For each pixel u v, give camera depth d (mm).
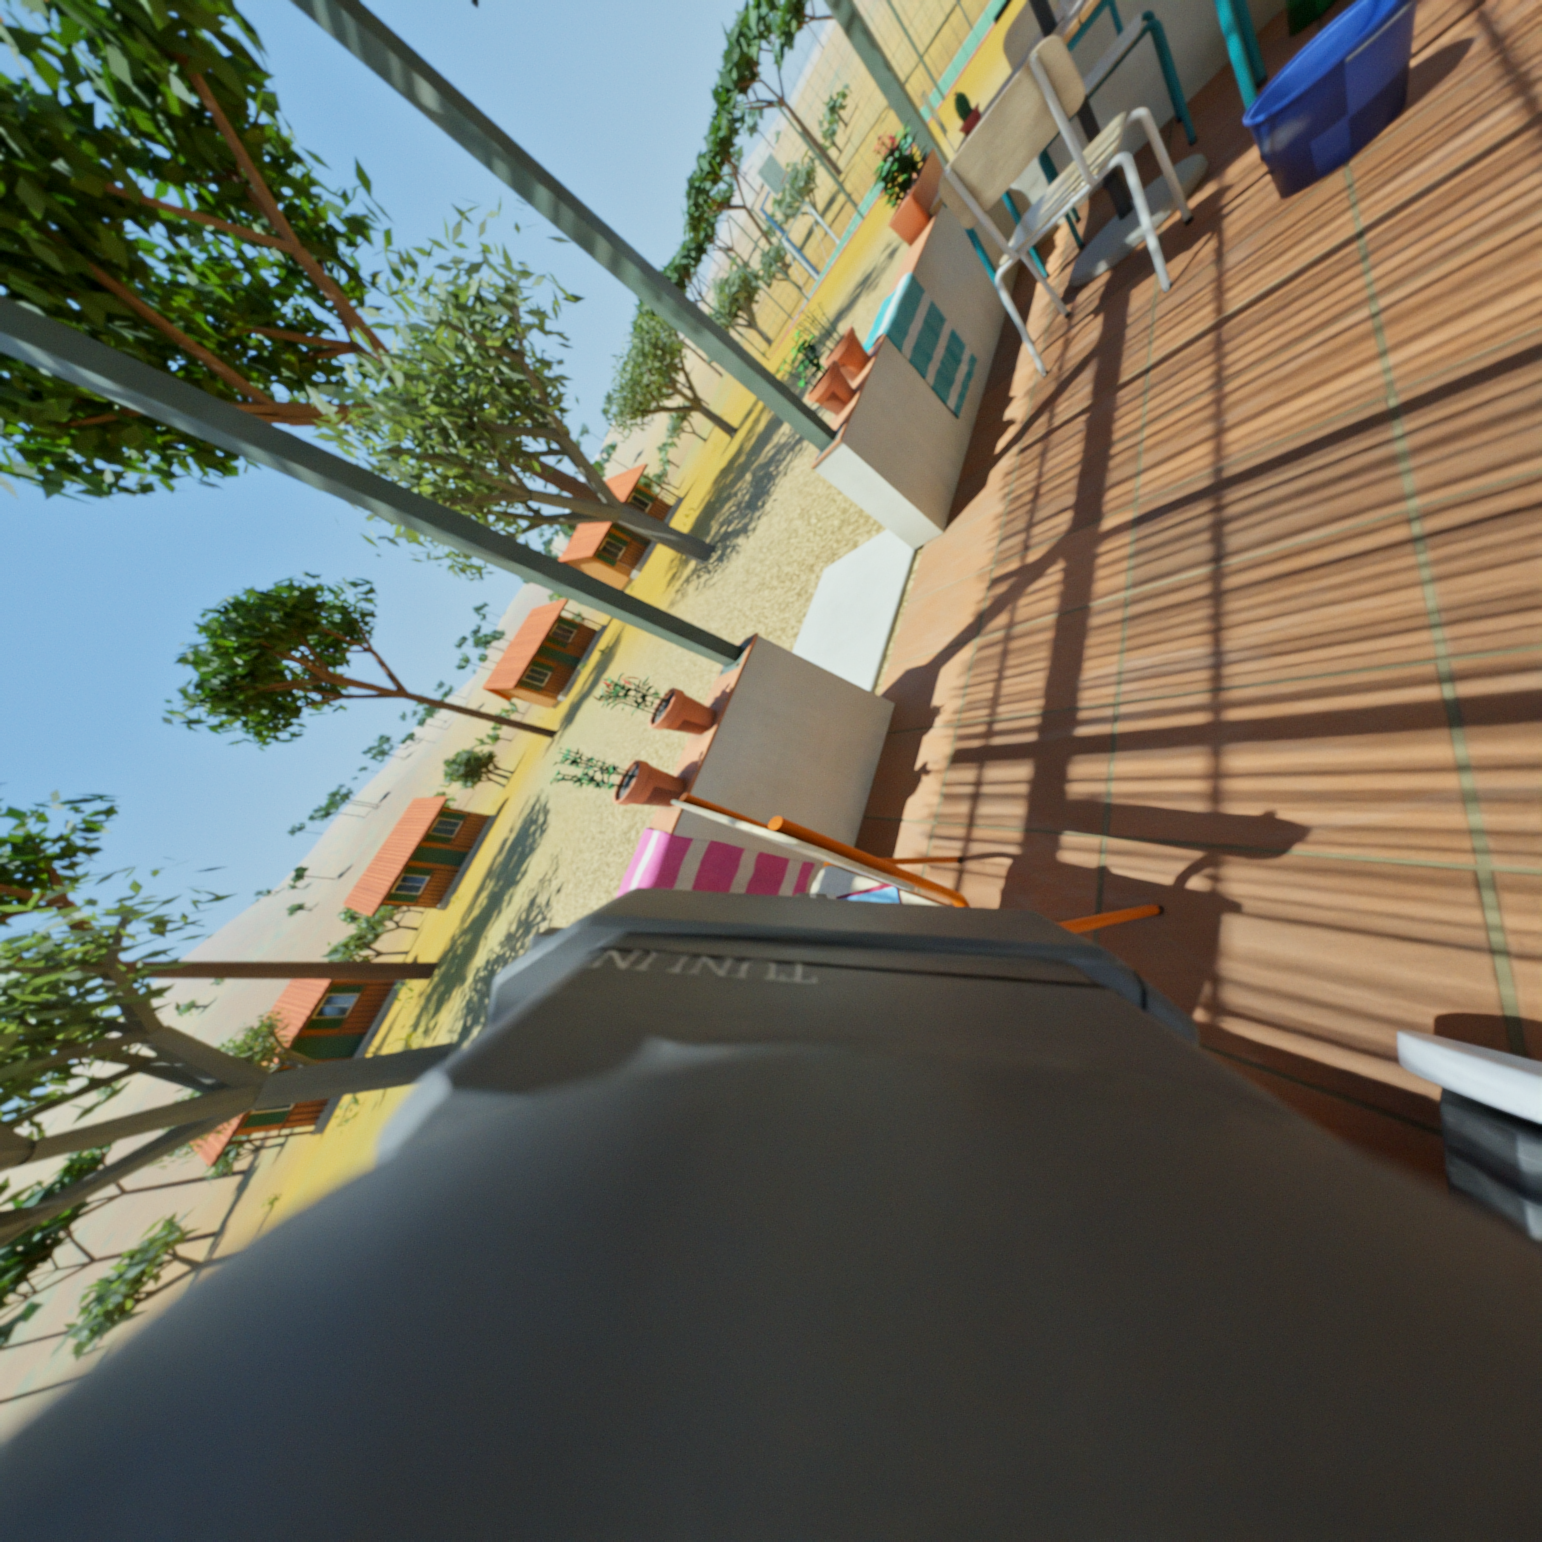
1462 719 609
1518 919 513
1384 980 562
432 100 976
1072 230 2019
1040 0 1365
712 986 56
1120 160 1275
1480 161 914
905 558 2010
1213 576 946
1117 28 1699
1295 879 659
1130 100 1956
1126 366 1459
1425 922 559
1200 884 738
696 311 1298
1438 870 569
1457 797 583
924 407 1861
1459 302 830
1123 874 826
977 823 1112
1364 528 786
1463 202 903
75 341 659
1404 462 787
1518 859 530
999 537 1566
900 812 1329
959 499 1885
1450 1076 417
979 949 72
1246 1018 635
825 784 1367
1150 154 1975
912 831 1259
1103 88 1940
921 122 2144
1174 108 1866
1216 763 796
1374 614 726
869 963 66
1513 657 599
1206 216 1495
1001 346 2247
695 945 70
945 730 1340
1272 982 631
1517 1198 356
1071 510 1354
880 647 1830
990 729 1212
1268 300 1155
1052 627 1209
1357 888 612
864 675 1827
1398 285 928
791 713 1315
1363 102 1076
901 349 1790
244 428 751
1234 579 912
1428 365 823
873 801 1442
